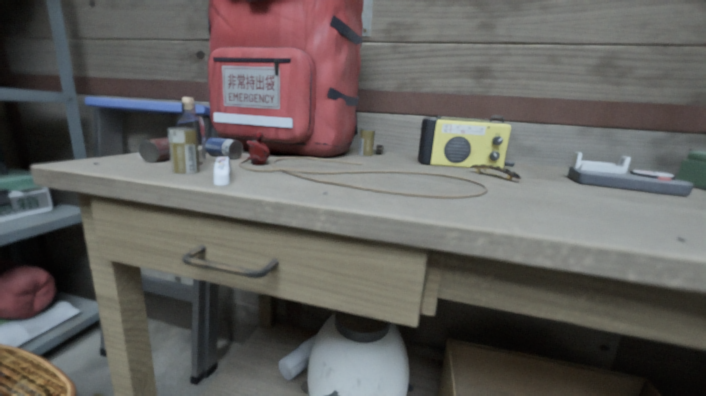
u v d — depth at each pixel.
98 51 1.031
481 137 0.615
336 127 0.609
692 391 0.823
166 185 0.360
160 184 0.362
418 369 0.907
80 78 1.074
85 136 1.138
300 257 0.352
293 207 0.324
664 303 0.289
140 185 0.370
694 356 0.800
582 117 0.730
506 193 0.428
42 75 1.114
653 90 0.686
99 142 0.972
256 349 0.943
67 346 1.133
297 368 0.829
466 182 0.486
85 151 1.154
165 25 0.946
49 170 0.402
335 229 0.318
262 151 0.496
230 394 0.790
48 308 1.089
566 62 0.714
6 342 0.960
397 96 0.824
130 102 0.907
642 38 0.669
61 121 1.149
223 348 1.171
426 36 0.773
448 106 0.798
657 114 0.693
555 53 0.715
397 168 0.575
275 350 0.944
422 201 0.359
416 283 0.323
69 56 1.068
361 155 0.709
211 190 0.348
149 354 0.551
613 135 0.727
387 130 0.855
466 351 0.738
